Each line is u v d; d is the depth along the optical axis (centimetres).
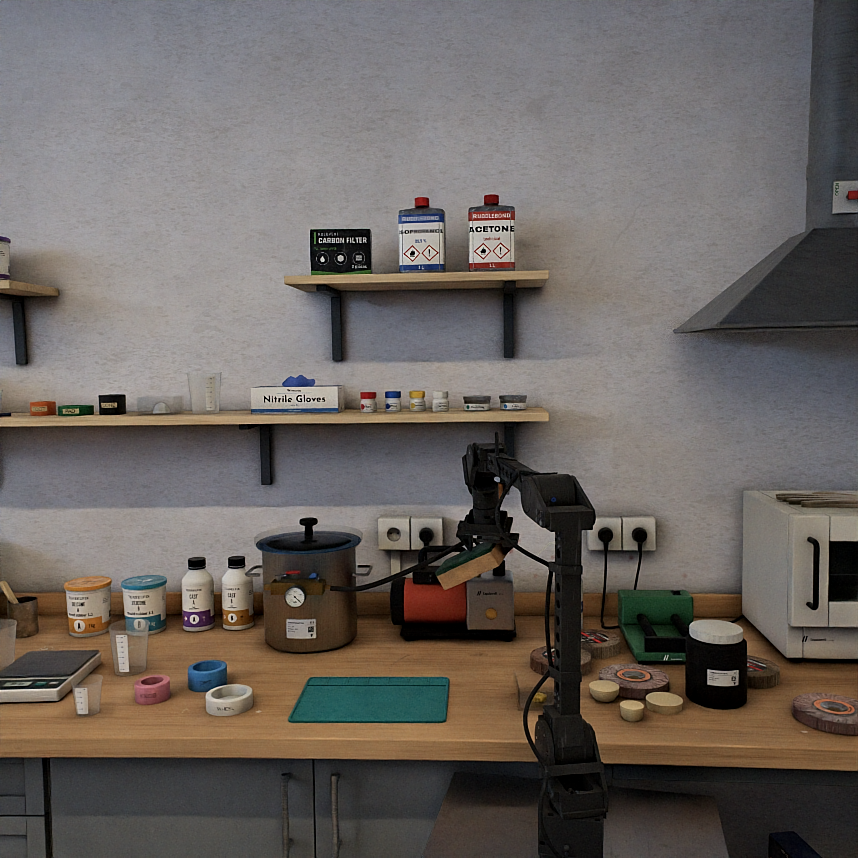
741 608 219.7
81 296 227.0
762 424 218.4
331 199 220.6
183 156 222.2
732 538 221.3
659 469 221.0
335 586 192.5
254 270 223.4
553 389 221.1
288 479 227.6
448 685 175.9
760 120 212.3
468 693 172.6
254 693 174.5
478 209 203.2
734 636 163.5
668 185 215.0
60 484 231.7
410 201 219.4
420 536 220.0
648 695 166.3
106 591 215.0
